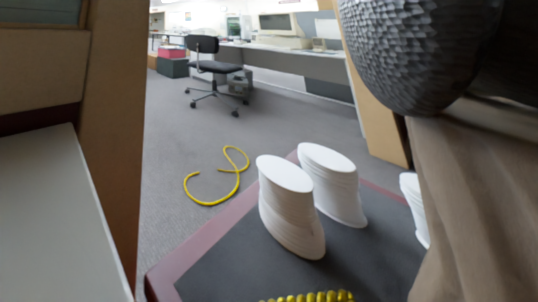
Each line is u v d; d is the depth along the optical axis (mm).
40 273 74
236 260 196
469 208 123
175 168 892
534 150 103
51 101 191
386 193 286
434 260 149
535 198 101
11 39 184
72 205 102
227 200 733
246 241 214
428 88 123
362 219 240
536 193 101
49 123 197
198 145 1075
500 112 148
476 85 155
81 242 85
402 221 243
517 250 107
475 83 153
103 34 234
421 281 154
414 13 119
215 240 214
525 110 152
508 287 107
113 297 68
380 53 147
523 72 122
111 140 212
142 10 274
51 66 198
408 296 163
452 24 105
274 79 2637
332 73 1829
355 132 1280
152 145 1060
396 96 145
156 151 1009
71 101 201
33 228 90
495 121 130
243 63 2605
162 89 2035
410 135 176
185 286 175
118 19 250
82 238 87
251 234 221
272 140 1150
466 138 128
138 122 234
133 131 228
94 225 92
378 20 143
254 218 240
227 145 1084
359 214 239
